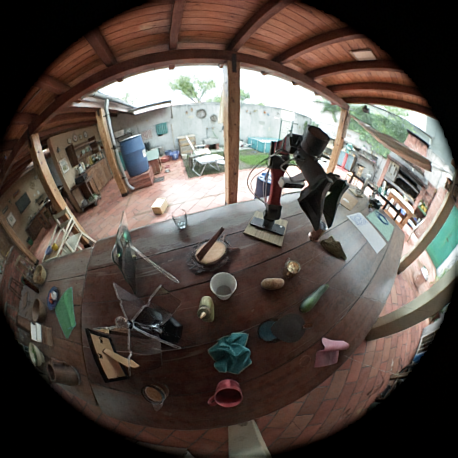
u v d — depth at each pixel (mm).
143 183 2773
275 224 753
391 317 366
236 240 705
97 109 1106
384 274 429
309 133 209
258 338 369
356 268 516
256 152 4766
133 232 751
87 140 2294
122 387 142
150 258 622
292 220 808
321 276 523
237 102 1082
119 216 2116
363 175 3845
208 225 786
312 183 254
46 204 1571
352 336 273
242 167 3485
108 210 2288
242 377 258
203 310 325
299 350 307
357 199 1056
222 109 2583
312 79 875
